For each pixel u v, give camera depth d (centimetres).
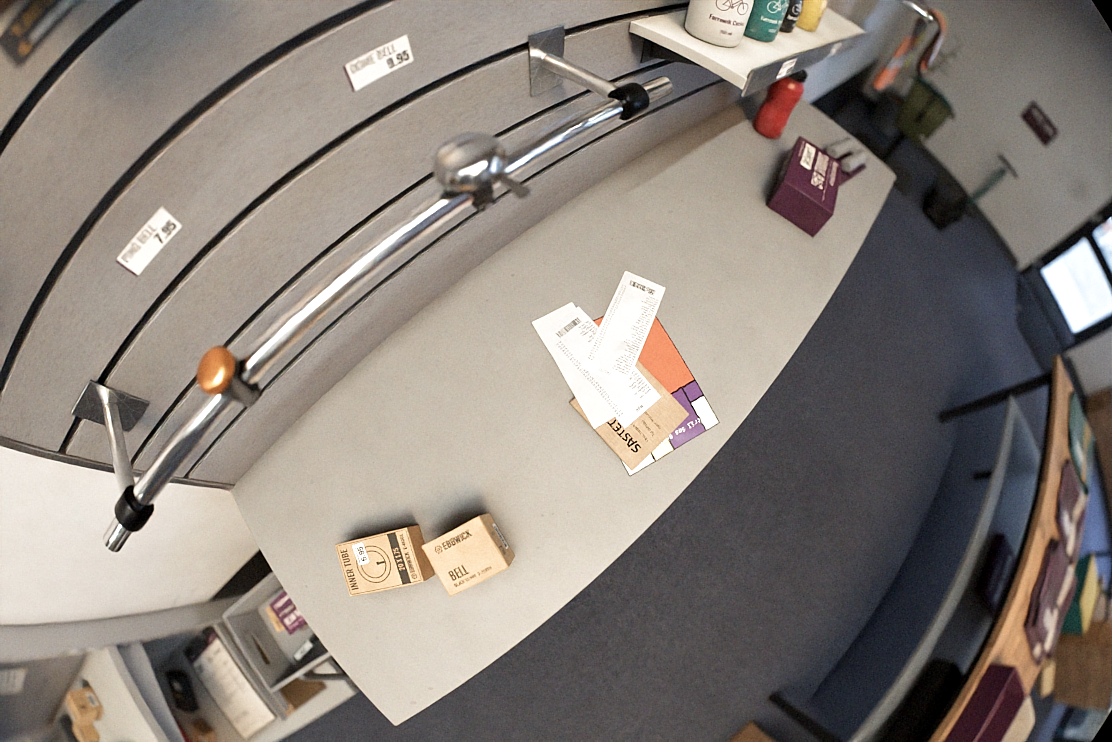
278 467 47.3
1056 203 100.2
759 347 52.6
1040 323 151.3
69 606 23.4
